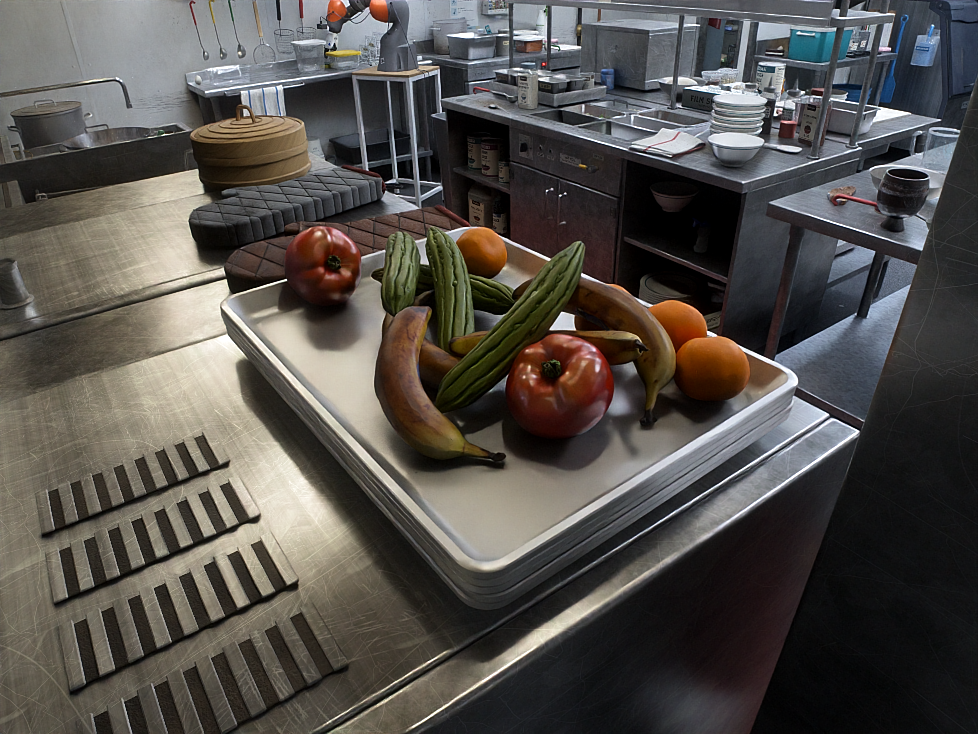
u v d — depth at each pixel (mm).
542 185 3043
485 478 476
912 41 4960
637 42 3400
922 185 1778
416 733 351
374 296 729
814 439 547
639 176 2667
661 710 564
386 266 640
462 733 378
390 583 435
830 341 2575
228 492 510
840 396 2264
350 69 4490
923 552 383
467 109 3307
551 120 2966
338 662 382
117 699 368
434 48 5022
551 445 505
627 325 540
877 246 1861
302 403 531
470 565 378
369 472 454
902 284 3527
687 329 556
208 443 559
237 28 4317
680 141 2527
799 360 2465
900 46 5043
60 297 832
